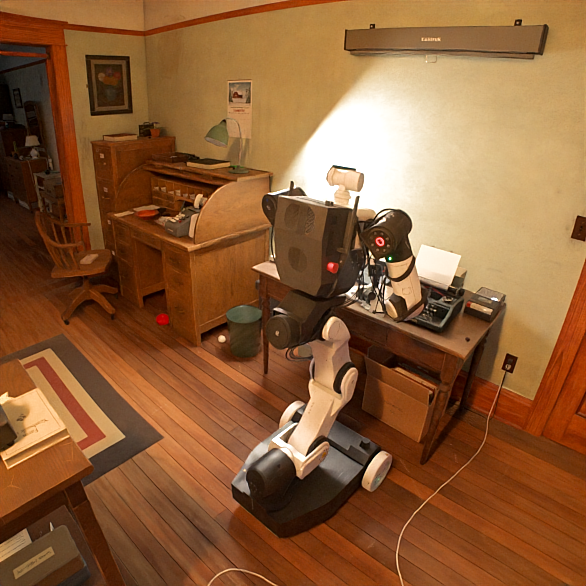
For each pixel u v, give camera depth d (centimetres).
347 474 176.5
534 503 179.0
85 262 302.6
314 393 177.0
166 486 183.9
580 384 196.2
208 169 293.6
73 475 78.1
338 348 154.9
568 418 205.7
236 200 274.4
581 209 172.2
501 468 199.4
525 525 168.5
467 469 199.5
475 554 156.9
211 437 214.9
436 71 195.3
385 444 215.6
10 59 613.5
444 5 180.3
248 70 277.8
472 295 214.7
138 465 193.5
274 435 196.5
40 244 471.4
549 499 180.7
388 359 243.6
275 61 259.8
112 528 160.8
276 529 156.3
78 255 318.2
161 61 339.7
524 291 203.4
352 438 193.7
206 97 315.9
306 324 133.9
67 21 291.5
